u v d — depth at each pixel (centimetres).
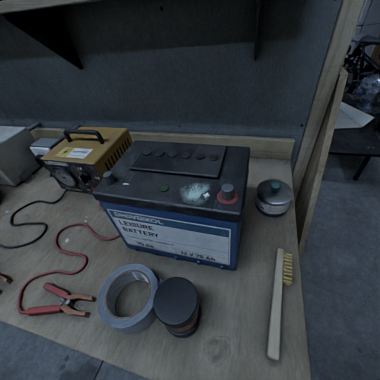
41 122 89.5
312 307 112.4
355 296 114.0
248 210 54.0
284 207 49.1
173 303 31.7
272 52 50.2
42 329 39.3
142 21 53.3
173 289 33.2
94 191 36.7
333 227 145.6
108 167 59.6
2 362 111.2
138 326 35.3
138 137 77.6
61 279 46.0
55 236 55.0
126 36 56.8
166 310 31.1
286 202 47.6
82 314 38.9
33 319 40.7
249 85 56.8
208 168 36.6
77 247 51.7
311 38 46.5
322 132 57.6
